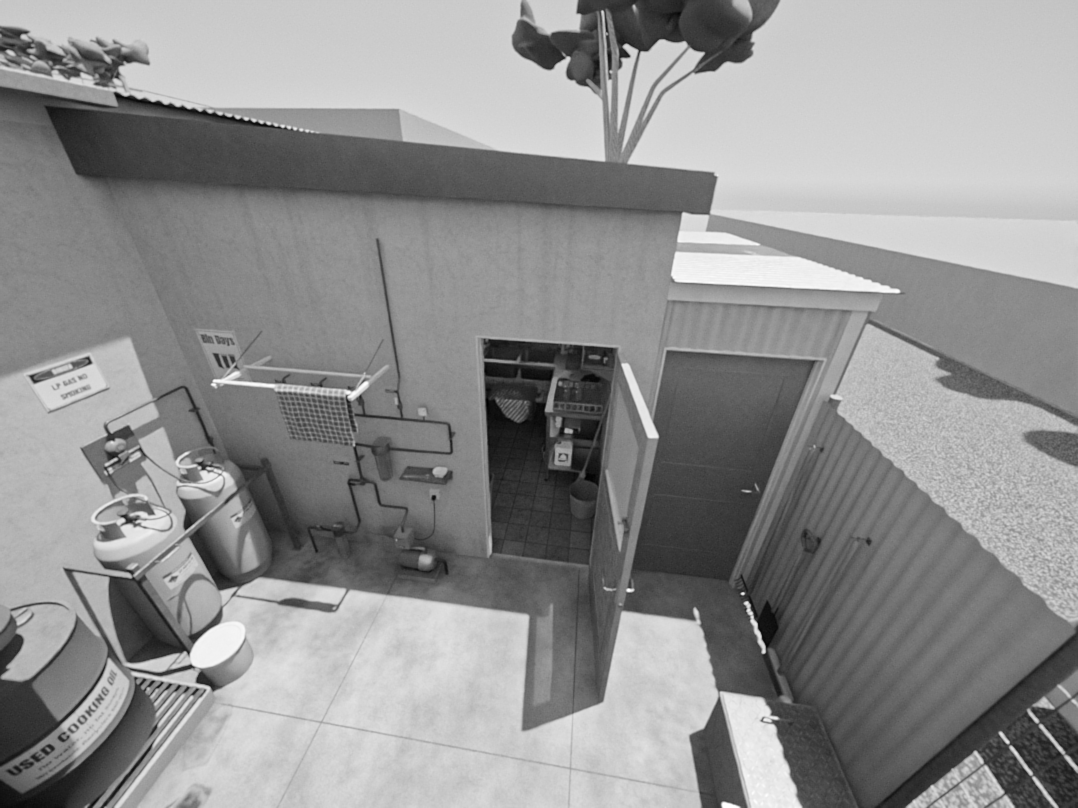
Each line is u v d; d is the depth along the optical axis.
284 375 2.740
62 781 1.777
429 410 2.714
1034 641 1.187
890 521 1.758
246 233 2.294
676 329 2.257
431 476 2.879
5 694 1.547
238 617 2.854
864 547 1.882
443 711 2.374
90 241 2.205
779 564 2.614
